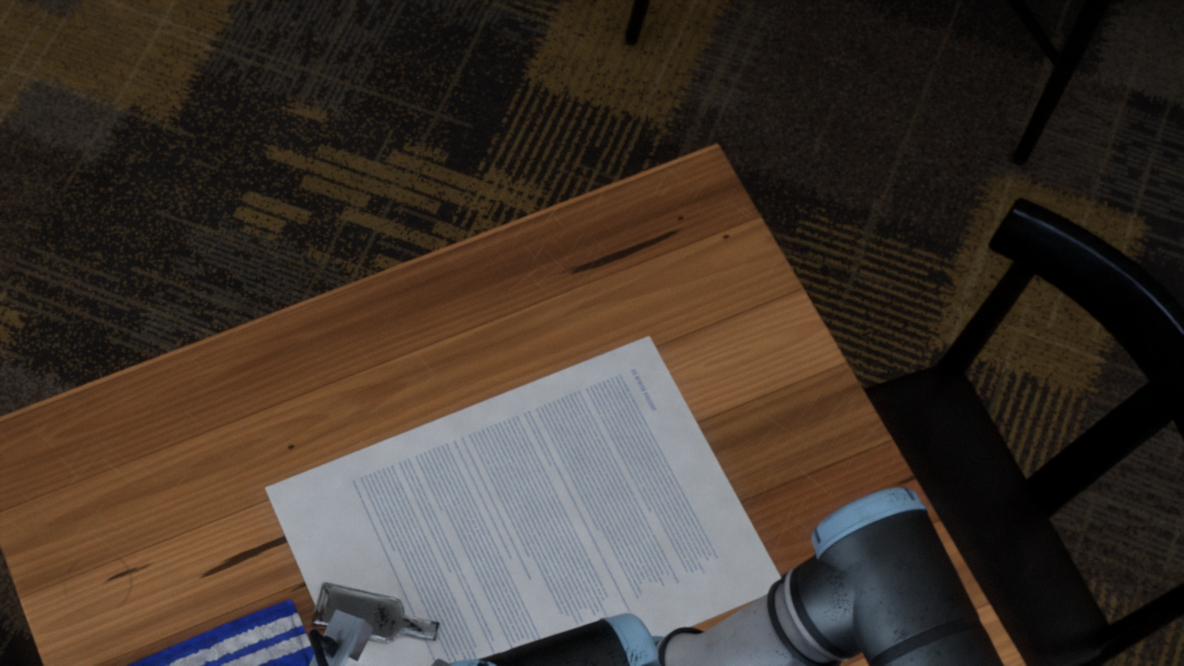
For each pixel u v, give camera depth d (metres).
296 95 2.316
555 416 1.310
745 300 1.344
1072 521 2.060
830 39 2.331
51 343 2.182
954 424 1.603
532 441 1.303
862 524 0.847
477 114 2.298
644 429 1.304
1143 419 1.406
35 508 1.292
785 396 1.313
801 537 1.269
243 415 1.317
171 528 1.283
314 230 2.236
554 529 1.275
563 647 0.865
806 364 1.322
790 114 2.287
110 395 1.326
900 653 0.832
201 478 1.298
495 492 1.288
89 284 2.213
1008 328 2.160
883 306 2.175
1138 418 1.411
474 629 1.248
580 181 2.255
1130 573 2.034
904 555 0.837
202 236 2.236
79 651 1.248
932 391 1.617
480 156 2.273
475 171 2.264
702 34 2.338
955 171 2.248
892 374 2.139
